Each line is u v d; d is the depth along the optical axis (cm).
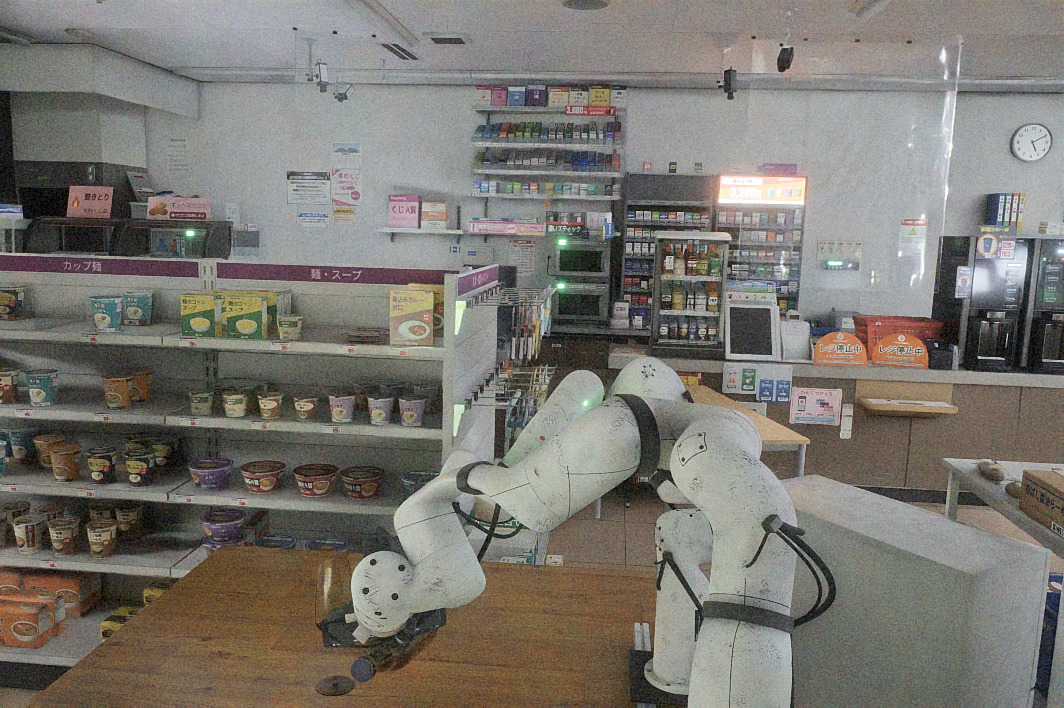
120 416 270.7
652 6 443.4
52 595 285.8
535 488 93.9
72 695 151.7
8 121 741.5
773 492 84.1
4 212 556.8
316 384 295.8
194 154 739.2
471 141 714.1
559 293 674.4
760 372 500.7
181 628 177.5
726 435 86.4
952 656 210.3
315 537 304.2
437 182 721.9
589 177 708.8
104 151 683.2
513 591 200.2
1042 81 606.4
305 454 299.9
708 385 508.1
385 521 300.6
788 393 497.2
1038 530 243.5
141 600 314.7
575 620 186.3
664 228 707.4
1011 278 488.9
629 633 181.0
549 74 639.3
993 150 674.6
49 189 689.2
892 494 510.2
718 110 690.9
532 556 276.0
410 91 713.0
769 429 366.5
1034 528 245.8
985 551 218.5
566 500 93.5
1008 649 216.8
